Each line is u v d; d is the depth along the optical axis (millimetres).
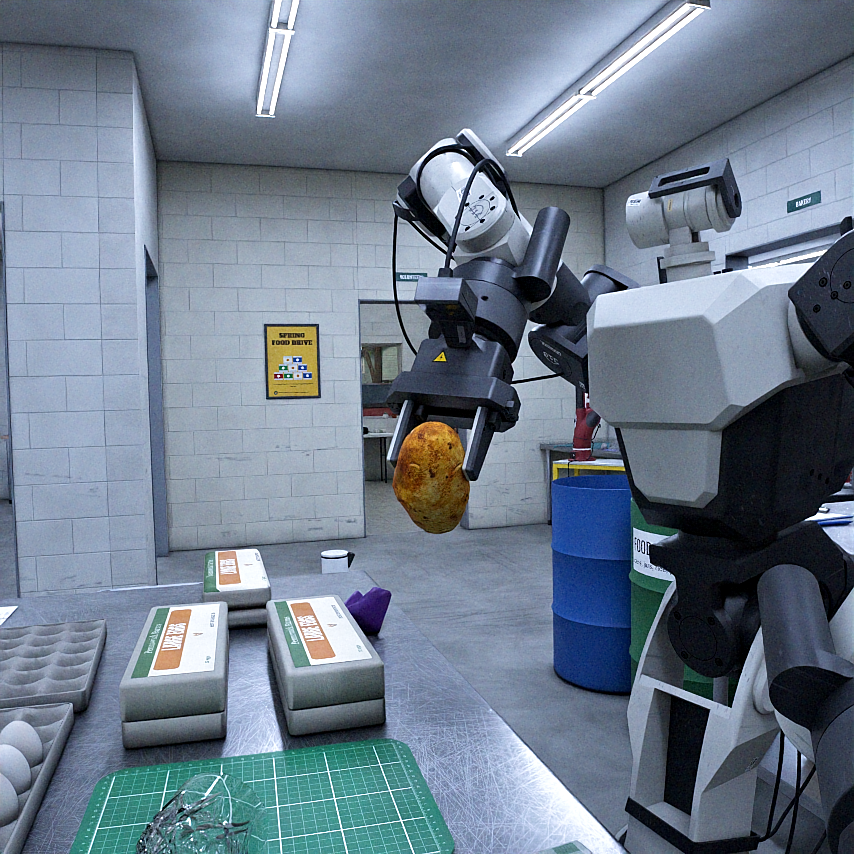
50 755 674
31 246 4000
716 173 782
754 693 809
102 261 4110
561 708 2886
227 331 6242
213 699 756
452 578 5053
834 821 294
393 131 5553
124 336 4157
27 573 4047
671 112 5247
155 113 5040
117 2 3585
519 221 725
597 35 4085
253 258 6284
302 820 603
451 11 3801
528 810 617
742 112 5245
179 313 6126
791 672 340
